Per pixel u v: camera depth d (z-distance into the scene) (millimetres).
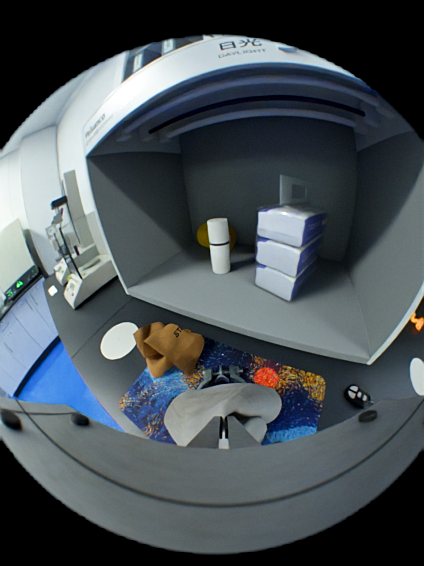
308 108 153
